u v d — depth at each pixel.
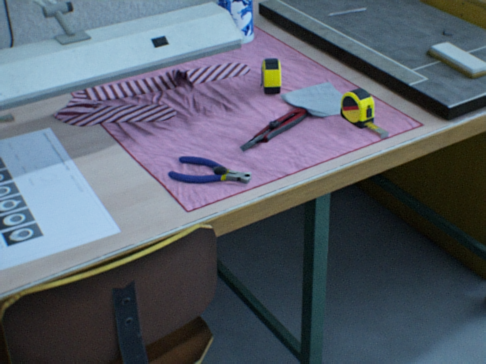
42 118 1.724
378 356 2.155
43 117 1.728
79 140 1.645
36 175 1.529
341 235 2.615
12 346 1.220
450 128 1.706
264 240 2.588
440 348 2.183
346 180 1.580
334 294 2.367
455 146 2.363
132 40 1.541
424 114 1.758
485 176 2.294
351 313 2.298
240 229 2.637
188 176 1.506
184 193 1.481
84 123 1.700
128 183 1.510
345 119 1.726
